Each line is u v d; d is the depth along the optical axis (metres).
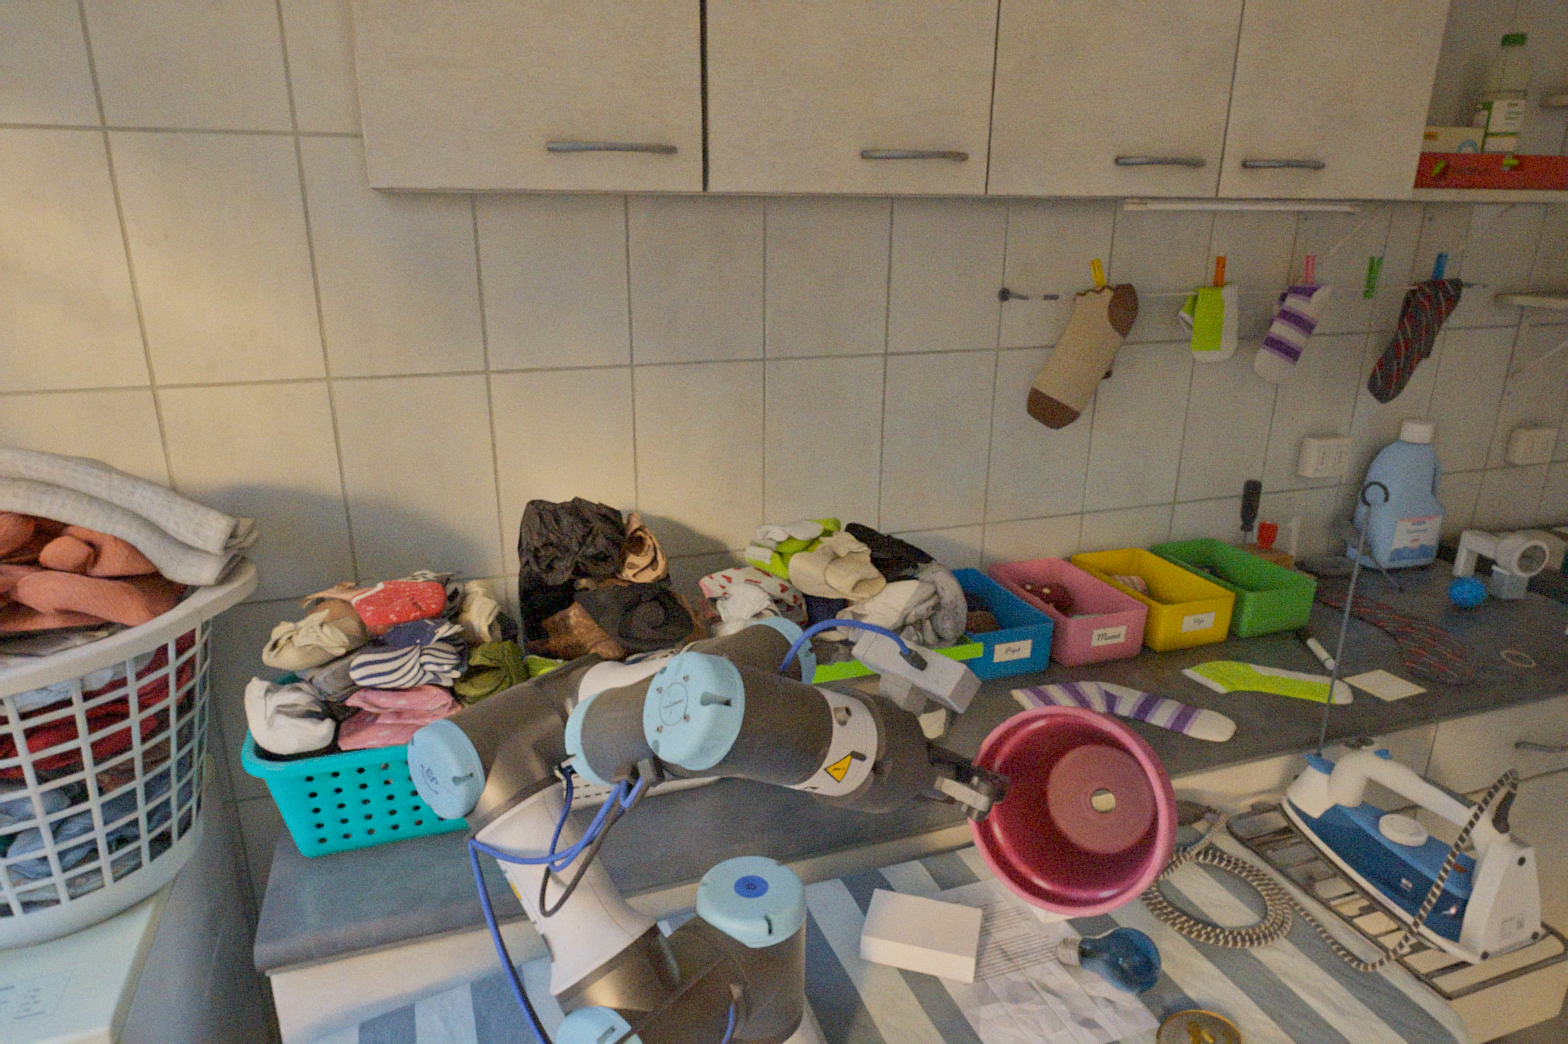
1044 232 1.579
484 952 1.047
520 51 0.981
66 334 1.187
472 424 1.375
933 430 1.622
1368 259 1.816
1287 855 1.449
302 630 1.030
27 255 1.151
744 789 1.200
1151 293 1.607
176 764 1.057
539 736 0.770
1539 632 1.662
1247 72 1.260
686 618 1.168
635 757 0.585
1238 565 1.804
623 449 1.458
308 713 1.099
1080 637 1.504
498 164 1.005
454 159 0.990
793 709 0.560
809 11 1.060
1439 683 1.481
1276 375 1.722
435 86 0.966
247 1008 1.393
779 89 1.075
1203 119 1.260
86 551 0.988
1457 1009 1.737
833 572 1.197
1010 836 0.736
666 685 0.548
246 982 1.408
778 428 1.529
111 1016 0.916
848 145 1.118
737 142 1.077
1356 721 1.377
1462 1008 1.742
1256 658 1.559
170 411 1.248
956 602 1.239
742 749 0.536
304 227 1.236
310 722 0.993
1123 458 1.767
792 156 1.101
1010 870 0.709
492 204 1.299
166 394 1.241
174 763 1.053
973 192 1.186
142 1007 0.986
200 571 1.038
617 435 1.448
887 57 1.103
